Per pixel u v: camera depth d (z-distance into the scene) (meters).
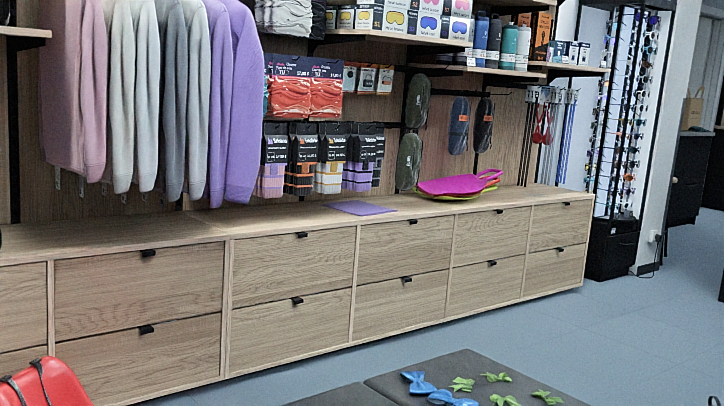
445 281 3.289
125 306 2.244
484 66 3.270
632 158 4.400
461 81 3.687
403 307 3.130
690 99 6.259
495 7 3.719
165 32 2.029
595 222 4.323
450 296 3.337
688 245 5.641
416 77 3.199
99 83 1.900
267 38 2.860
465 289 3.403
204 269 2.411
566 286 4.028
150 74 1.977
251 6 2.783
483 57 3.240
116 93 1.925
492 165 4.003
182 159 2.088
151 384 2.363
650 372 3.014
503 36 3.382
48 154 2.168
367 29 2.704
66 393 1.897
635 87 4.400
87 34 1.863
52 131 2.122
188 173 2.139
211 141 2.132
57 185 2.273
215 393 2.516
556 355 3.121
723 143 7.444
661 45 4.339
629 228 4.448
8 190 2.323
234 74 2.129
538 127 4.085
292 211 2.902
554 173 4.523
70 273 2.105
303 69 2.636
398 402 1.621
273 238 2.579
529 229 3.653
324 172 2.791
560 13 4.222
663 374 3.003
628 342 3.354
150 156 2.039
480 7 3.670
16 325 2.031
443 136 3.680
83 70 1.873
